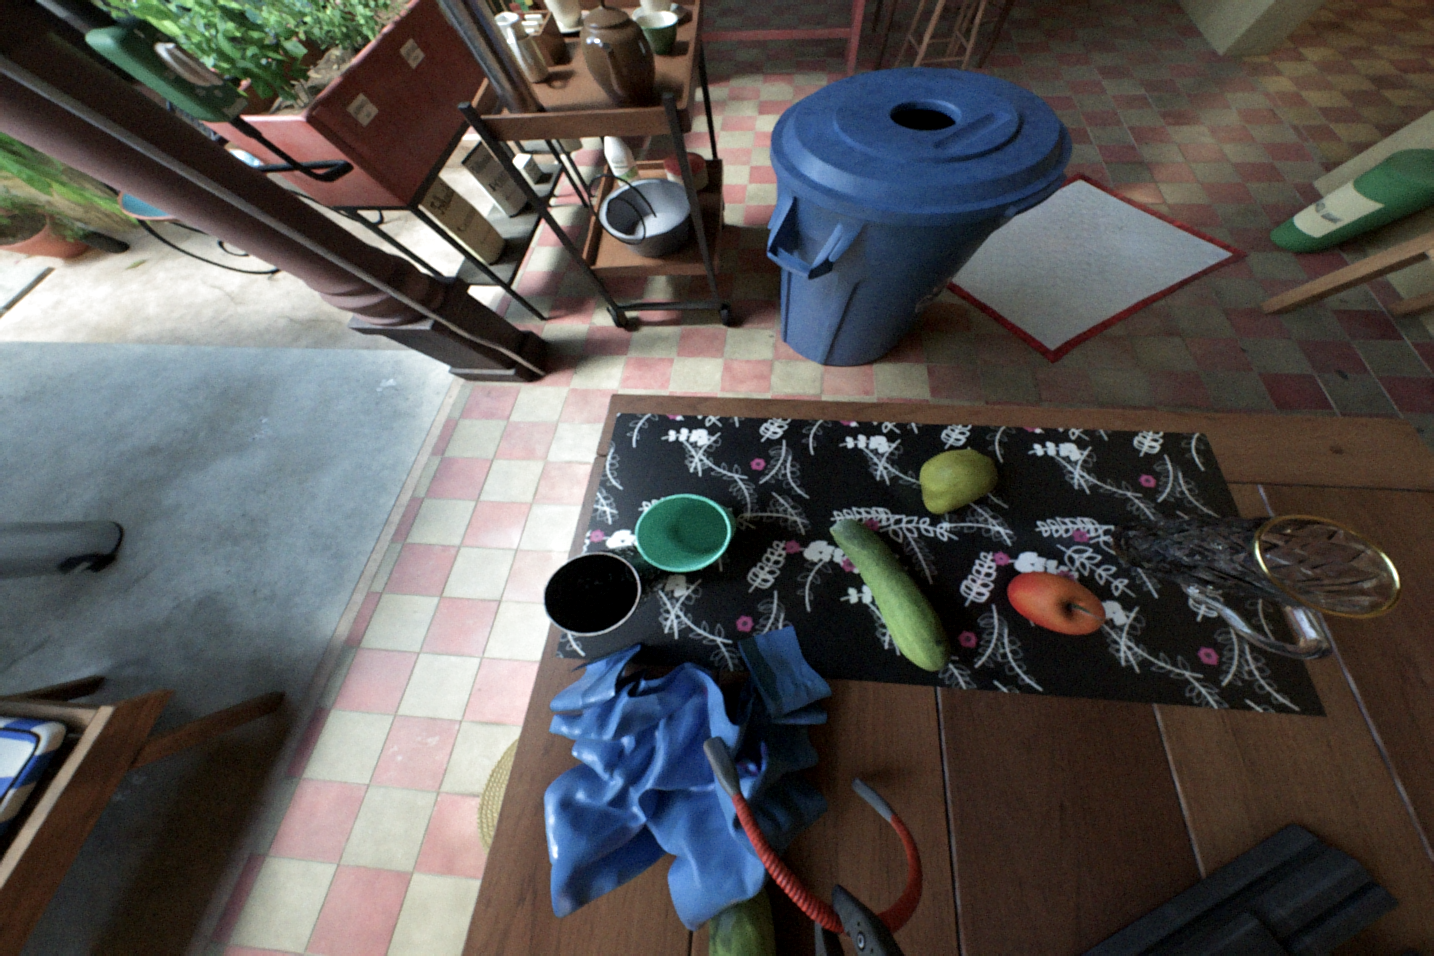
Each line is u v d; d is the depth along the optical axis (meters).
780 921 0.241
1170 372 1.205
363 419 1.260
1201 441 0.356
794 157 0.618
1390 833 0.246
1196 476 0.343
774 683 0.266
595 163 1.776
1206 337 1.253
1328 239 1.306
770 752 0.240
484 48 0.581
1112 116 1.756
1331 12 2.050
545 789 0.273
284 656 0.979
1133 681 0.283
